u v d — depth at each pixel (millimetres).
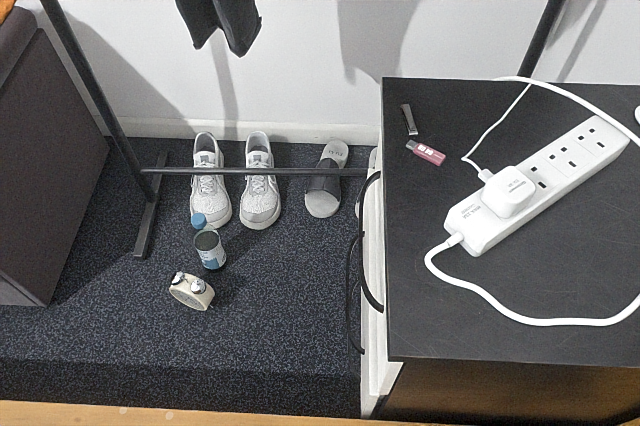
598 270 551
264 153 1327
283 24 1156
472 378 579
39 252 1108
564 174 583
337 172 1209
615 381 559
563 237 575
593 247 568
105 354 1120
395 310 524
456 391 634
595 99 707
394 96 712
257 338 1140
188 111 1417
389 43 1185
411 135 663
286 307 1184
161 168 1214
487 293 528
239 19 771
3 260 989
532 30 1135
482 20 1120
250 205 1289
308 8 1117
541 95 712
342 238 1294
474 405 695
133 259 1259
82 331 1151
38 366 1104
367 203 887
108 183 1399
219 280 1225
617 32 878
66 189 1208
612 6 898
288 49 1215
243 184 1397
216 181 1320
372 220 842
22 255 1048
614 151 605
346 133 1441
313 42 1194
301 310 1179
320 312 1176
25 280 1062
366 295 658
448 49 1191
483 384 599
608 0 913
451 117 687
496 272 549
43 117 1102
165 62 1269
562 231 580
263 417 764
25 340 1138
